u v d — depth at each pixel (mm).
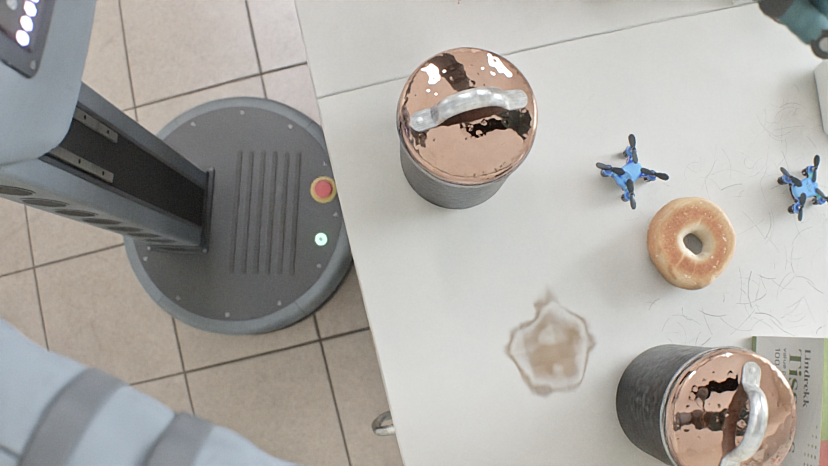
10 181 583
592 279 617
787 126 642
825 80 628
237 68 1443
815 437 484
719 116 643
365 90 644
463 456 591
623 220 626
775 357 562
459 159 488
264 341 1352
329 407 1333
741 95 646
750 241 623
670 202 606
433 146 489
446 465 590
